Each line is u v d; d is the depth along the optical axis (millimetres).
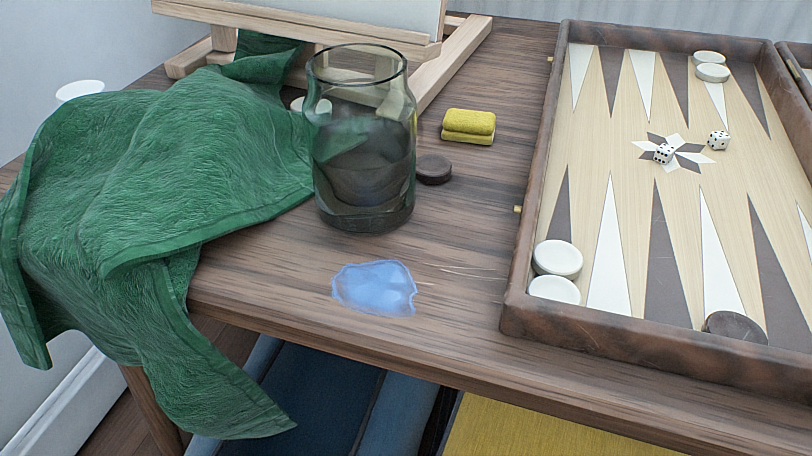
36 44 571
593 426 280
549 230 360
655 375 281
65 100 425
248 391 377
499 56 589
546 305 280
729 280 324
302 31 466
